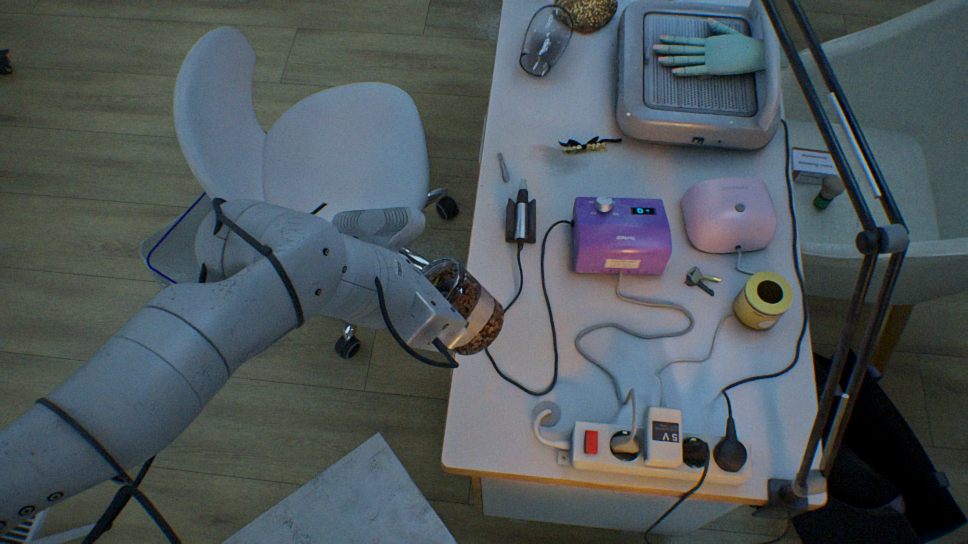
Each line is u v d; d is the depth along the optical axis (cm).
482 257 109.9
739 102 115.7
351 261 55.5
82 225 203.9
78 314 190.7
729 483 92.5
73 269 197.2
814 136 154.3
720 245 107.3
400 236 64.3
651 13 125.7
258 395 179.4
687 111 115.2
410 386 179.8
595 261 104.3
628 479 93.9
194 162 124.3
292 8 243.3
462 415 98.4
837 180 137.9
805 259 128.0
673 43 120.7
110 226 203.6
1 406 179.0
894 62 143.8
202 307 42.7
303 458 171.8
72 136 219.3
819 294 145.1
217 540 163.3
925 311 186.8
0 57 225.2
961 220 138.7
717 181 108.5
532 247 110.5
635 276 107.9
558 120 122.0
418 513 101.1
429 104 222.3
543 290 106.7
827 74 71.7
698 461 92.4
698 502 119.2
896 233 62.7
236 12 243.0
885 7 239.4
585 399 99.1
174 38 237.9
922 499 131.5
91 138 218.7
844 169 66.6
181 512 166.3
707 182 108.7
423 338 67.8
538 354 102.3
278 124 157.1
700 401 98.7
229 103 145.3
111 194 208.8
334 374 181.6
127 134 219.2
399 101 158.5
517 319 104.9
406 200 146.2
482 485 126.1
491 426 97.6
